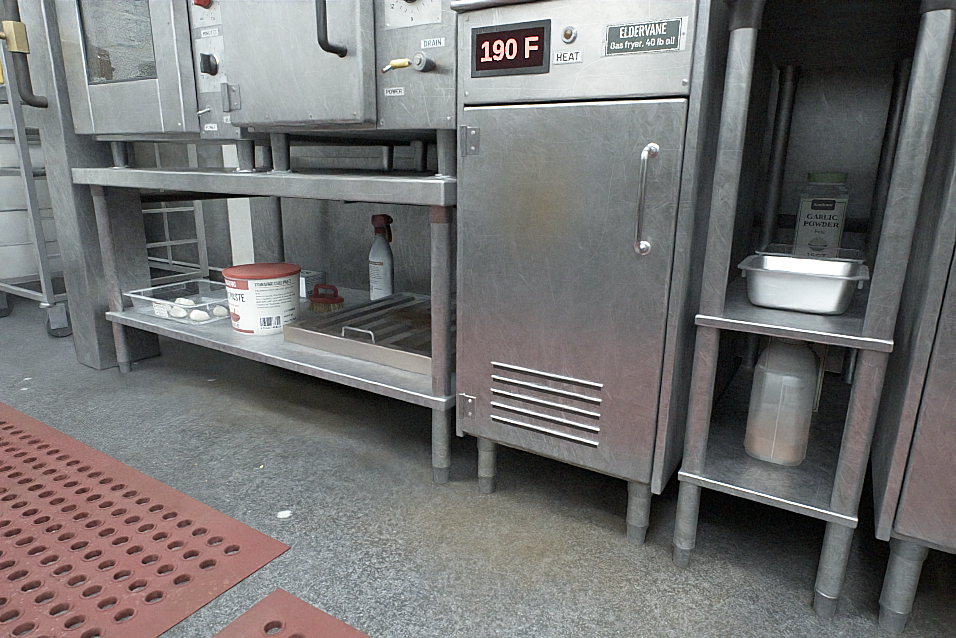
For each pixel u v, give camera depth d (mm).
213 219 2686
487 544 1052
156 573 950
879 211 1255
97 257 1820
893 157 1225
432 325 1163
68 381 1785
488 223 1021
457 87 1061
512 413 1079
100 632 839
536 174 955
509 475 1283
